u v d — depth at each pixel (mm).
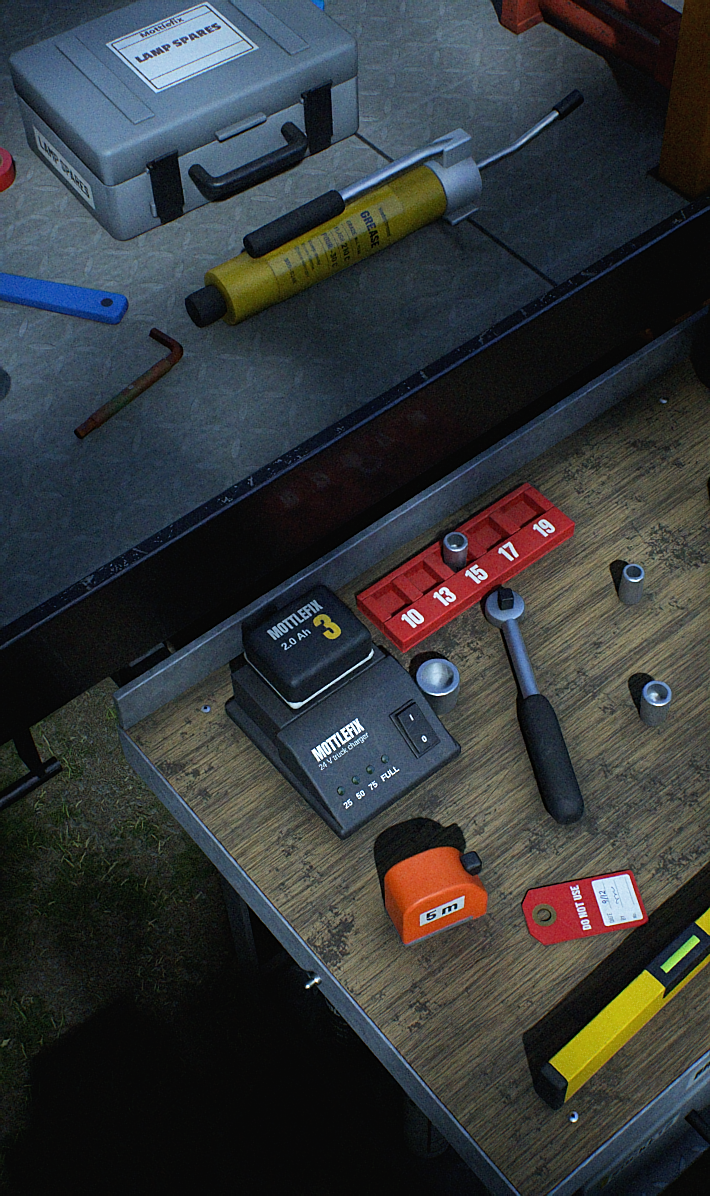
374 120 1681
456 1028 1276
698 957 1254
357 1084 1790
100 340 1496
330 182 1623
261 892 1353
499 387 1521
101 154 1491
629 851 1365
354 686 1404
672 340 1665
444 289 1524
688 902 1335
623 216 1580
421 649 1496
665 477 1613
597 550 1560
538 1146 1218
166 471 1397
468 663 1485
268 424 1427
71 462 1406
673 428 1652
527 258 1547
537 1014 1281
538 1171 1207
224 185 1545
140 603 1360
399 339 1486
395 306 1512
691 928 1267
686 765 1413
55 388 1461
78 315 1508
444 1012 1284
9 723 1346
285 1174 1998
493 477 1600
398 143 1657
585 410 1638
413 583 1537
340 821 1367
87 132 1504
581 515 1586
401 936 1306
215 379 1462
